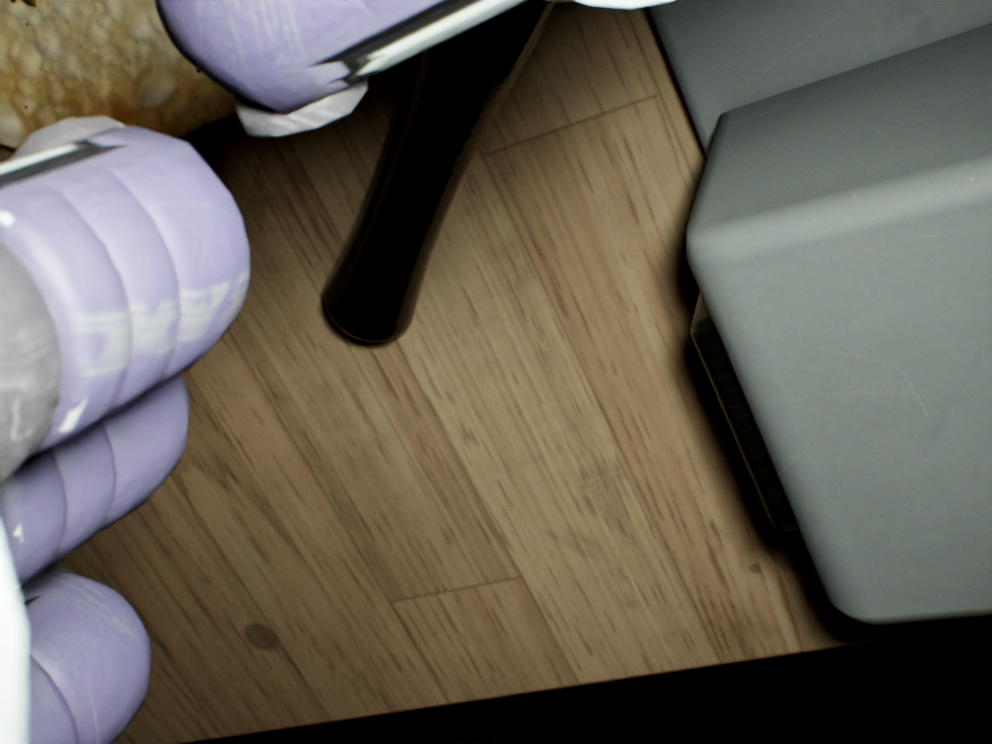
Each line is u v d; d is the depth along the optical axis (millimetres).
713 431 302
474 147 252
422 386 317
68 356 68
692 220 210
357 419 327
